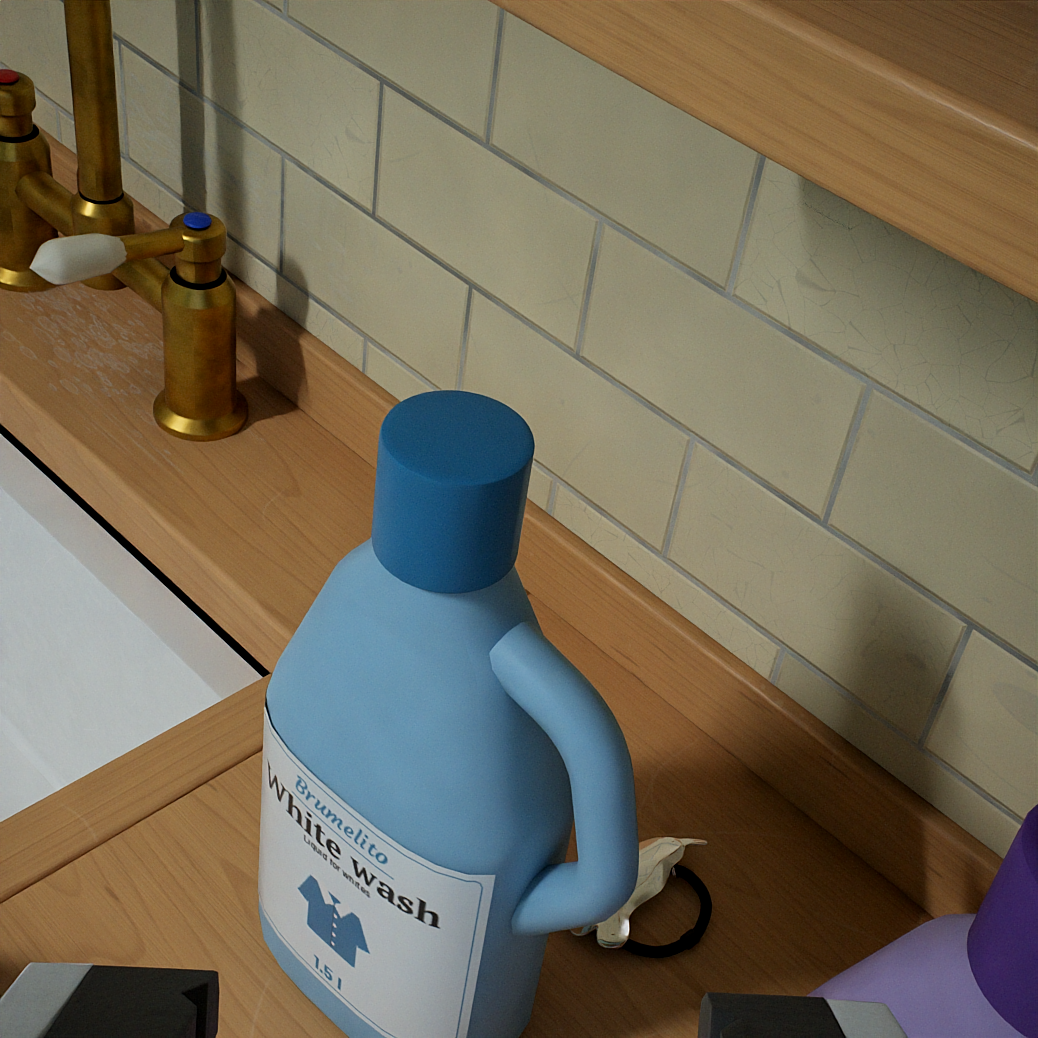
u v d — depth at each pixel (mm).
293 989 663
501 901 561
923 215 278
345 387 906
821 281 639
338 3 789
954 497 634
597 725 507
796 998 130
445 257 806
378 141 809
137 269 909
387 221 830
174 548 866
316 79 826
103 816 716
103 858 700
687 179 669
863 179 284
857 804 734
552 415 794
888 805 719
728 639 765
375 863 568
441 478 477
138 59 940
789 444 686
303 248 895
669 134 667
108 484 893
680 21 299
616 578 799
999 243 269
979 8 294
